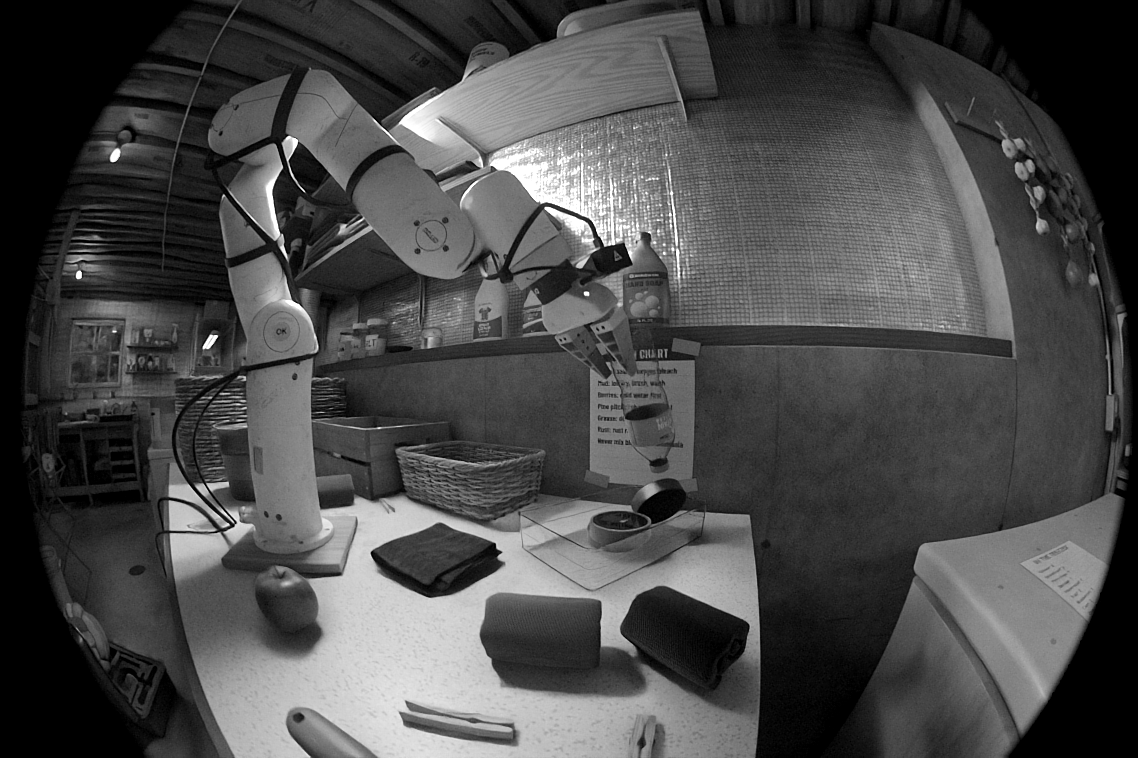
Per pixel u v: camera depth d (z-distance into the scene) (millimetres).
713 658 169
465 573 337
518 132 824
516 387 748
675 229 704
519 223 331
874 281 520
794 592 509
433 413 861
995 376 312
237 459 438
